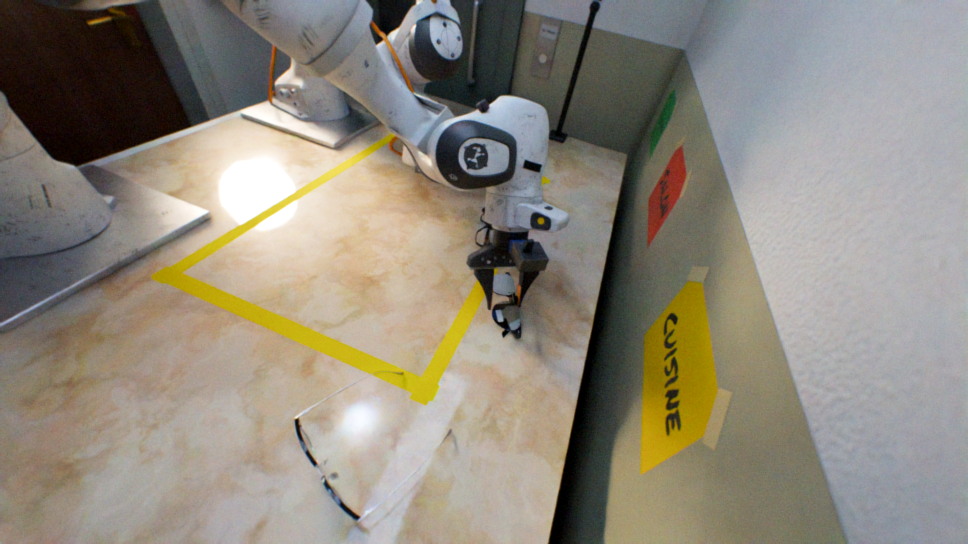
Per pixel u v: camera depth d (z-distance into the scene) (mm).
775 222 312
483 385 510
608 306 854
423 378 504
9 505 345
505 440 460
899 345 175
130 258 564
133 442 397
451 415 472
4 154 467
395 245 692
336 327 541
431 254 689
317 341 519
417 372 509
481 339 566
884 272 196
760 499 222
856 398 186
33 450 378
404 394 483
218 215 676
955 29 206
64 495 356
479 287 646
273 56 791
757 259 319
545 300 648
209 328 508
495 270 684
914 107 214
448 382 505
